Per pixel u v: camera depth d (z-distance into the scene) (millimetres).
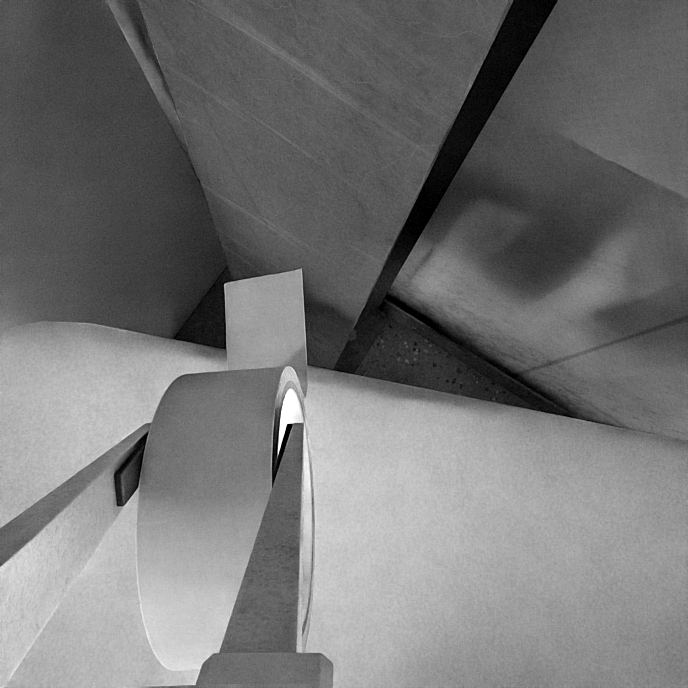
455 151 646
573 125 579
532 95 574
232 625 86
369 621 447
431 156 236
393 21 189
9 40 627
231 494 152
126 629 432
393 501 465
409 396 486
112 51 742
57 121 722
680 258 666
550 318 956
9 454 446
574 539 473
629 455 490
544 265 823
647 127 539
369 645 444
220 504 151
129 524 444
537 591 463
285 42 229
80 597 433
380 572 454
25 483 444
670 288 721
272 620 87
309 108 257
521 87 572
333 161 285
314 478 462
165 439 161
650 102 516
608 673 457
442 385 1326
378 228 320
